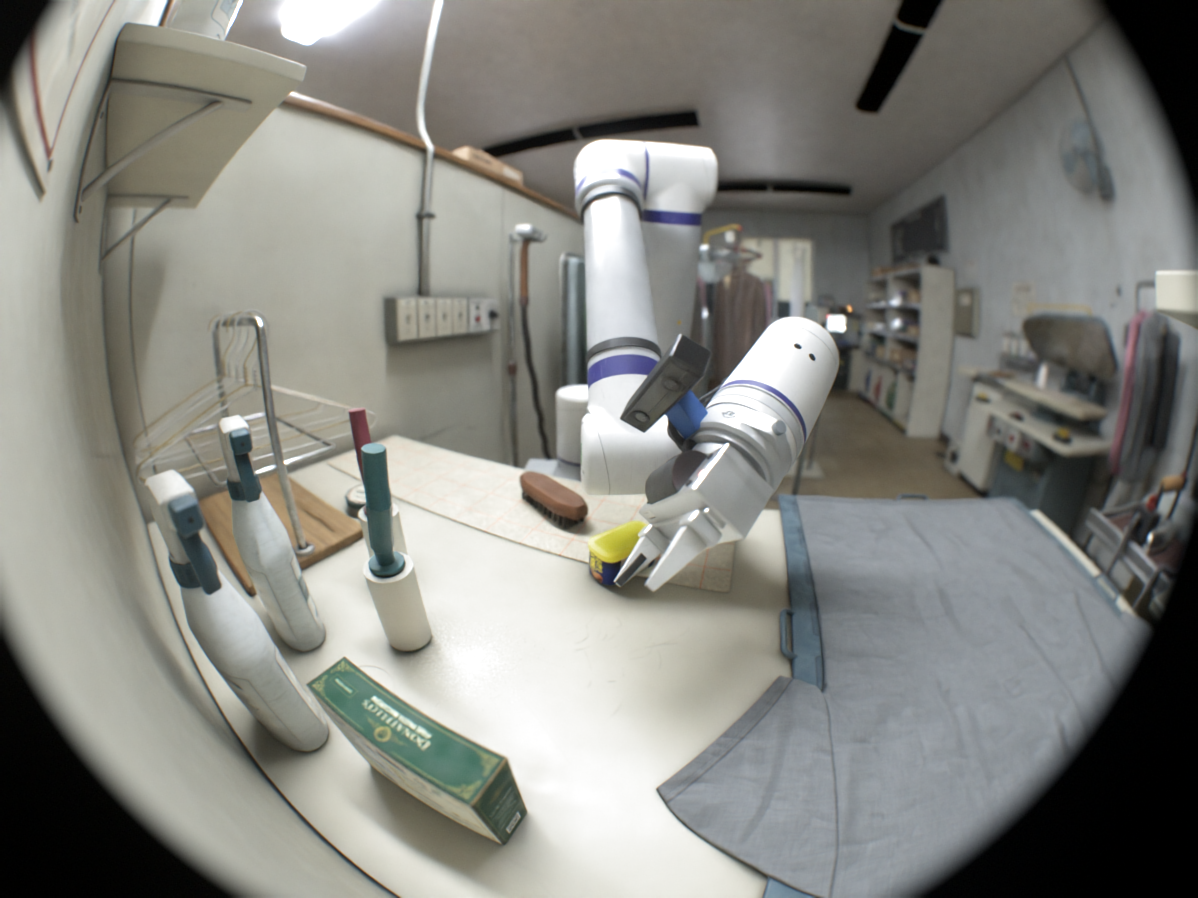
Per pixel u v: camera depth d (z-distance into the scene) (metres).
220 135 0.241
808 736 0.164
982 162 1.702
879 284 4.417
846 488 2.181
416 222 1.001
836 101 2.160
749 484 0.236
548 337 1.813
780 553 0.460
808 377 0.304
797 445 0.278
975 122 1.543
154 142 0.138
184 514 0.109
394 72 2.070
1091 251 0.655
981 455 1.621
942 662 0.174
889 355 3.727
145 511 0.344
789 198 5.020
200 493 0.468
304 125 0.613
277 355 0.654
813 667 0.244
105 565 0.072
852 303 5.415
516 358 1.565
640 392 0.319
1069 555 0.170
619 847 0.105
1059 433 0.690
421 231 1.024
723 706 0.232
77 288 0.116
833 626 0.287
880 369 4.182
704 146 3.595
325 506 0.531
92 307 0.187
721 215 6.176
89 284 0.166
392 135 0.847
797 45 1.630
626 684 0.274
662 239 0.721
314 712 0.164
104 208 0.211
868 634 0.257
